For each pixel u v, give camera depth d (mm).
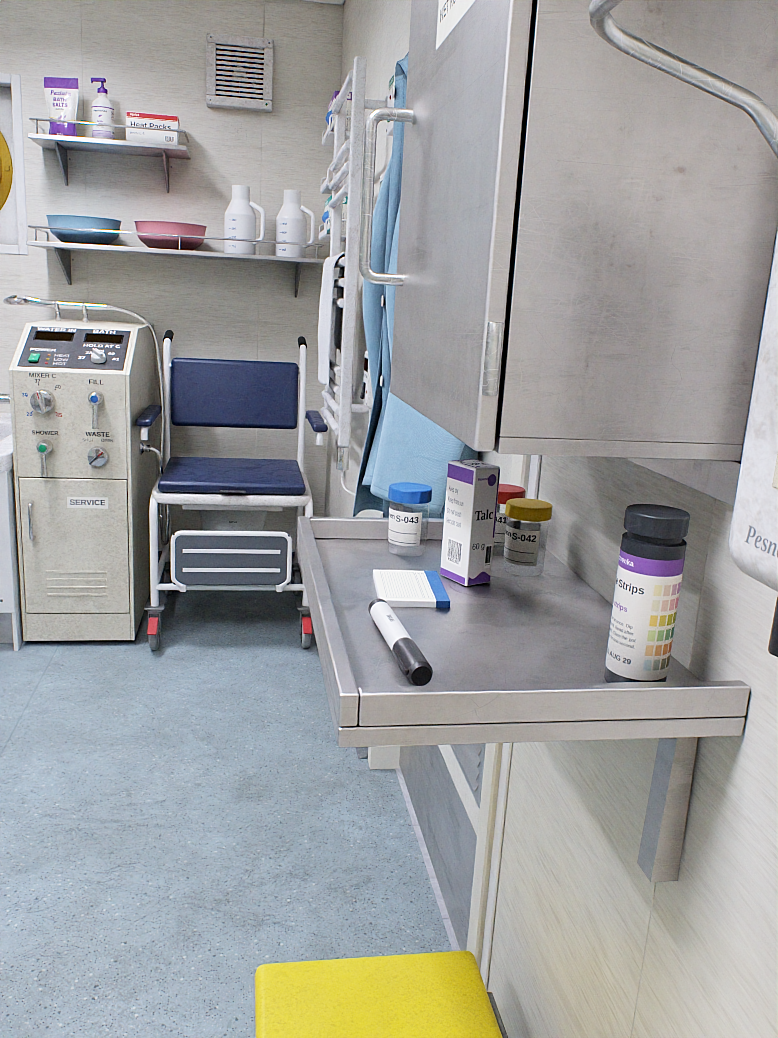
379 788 2060
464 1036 907
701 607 632
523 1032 1010
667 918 675
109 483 2649
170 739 2229
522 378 541
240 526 2885
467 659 641
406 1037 901
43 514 2642
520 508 827
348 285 2149
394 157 1345
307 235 3264
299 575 3314
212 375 3088
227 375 3096
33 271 3149
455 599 770
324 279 2408
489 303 526
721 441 573
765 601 555
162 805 1942
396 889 1708
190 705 2418
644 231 529
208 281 3251
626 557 583
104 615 2755
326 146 3193
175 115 3089
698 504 638
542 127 504
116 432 2615
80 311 3209
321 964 994
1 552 2608
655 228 530
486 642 675
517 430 549
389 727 533
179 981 1448
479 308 539
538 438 553
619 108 508
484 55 535
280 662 2736
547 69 496
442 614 731
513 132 502
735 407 568
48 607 2718
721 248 539
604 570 803
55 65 2989
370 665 621
